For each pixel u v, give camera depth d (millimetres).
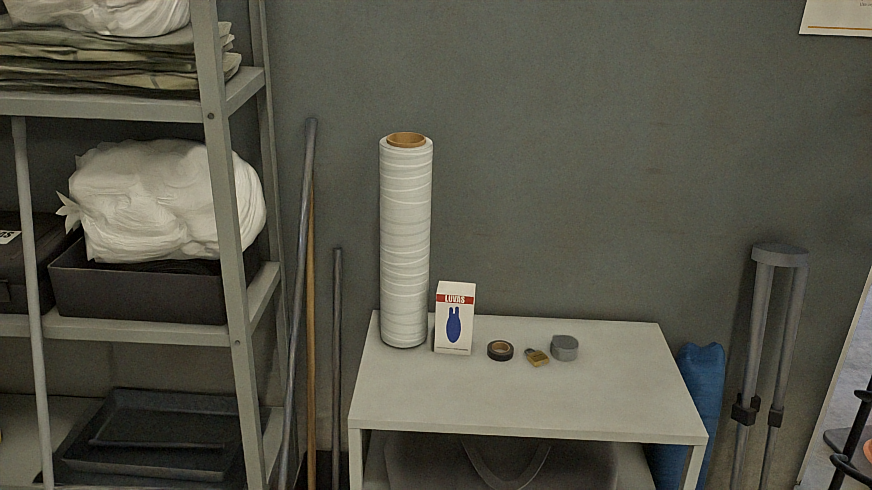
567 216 1656
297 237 1706
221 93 1213
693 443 1399
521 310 1777
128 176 1385
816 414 1890
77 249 1522
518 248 1698
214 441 1786
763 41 1463
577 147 1580
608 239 1679
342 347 1847
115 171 1391
